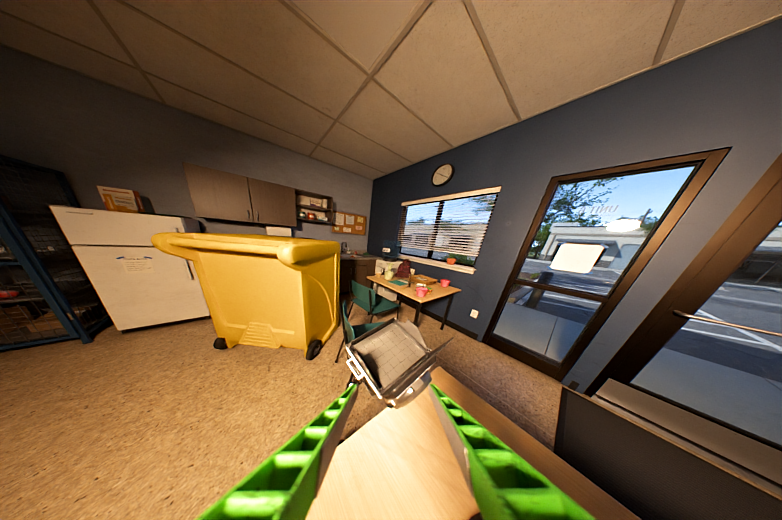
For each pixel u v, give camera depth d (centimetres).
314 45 90.9
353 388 11.6
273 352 137.4
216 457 72.8
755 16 66.9
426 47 87.3
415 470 23.7
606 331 110.0
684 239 86.4
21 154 119.8
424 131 154.1
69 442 73.5
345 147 194.3
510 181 141.1
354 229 305.7
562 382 130.0
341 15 77.3
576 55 85.1
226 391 101.9
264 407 94.7
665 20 70.1
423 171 209.6
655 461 84.6
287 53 96.2
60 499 58.8
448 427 7.8
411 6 72.3
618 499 70.1
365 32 83.0
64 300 118.4
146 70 115.3
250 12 79.2
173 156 159.6
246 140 185.3
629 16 69.9
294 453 5.8
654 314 96.4
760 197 73.1
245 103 138.3
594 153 105.5
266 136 185.5
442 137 159.9
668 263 90.6
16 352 116.5
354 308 233.4
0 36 100.7
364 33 83.4
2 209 95.7
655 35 75.0
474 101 117.5
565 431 95.2
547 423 99.4
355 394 11.3
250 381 109.9
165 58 105.5
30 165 110.6
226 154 179.8
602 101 101.0
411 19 76.4
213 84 122.1
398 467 23.8
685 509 68.9
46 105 119.3
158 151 153.6
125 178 148.1
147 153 150.5
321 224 267.6
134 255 131.6
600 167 104.4
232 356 129.5
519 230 140.1
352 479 22.3
